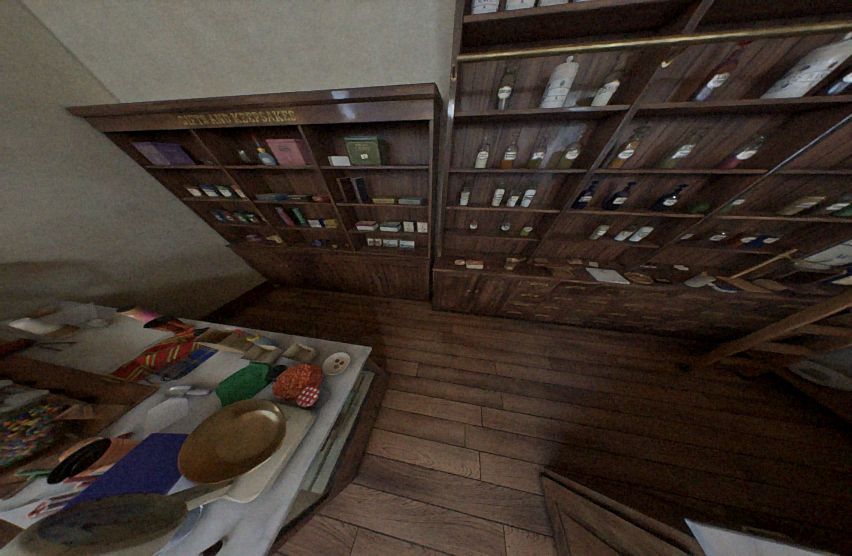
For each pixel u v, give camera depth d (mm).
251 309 2038
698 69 707
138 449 401
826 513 846
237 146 1207
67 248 1062
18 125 902
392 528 813
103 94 1094
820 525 818
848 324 1066
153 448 411
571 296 1415
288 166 1088
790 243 1107
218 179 1467
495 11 629
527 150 995
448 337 1706
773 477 943
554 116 820
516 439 1075
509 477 945
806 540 673
